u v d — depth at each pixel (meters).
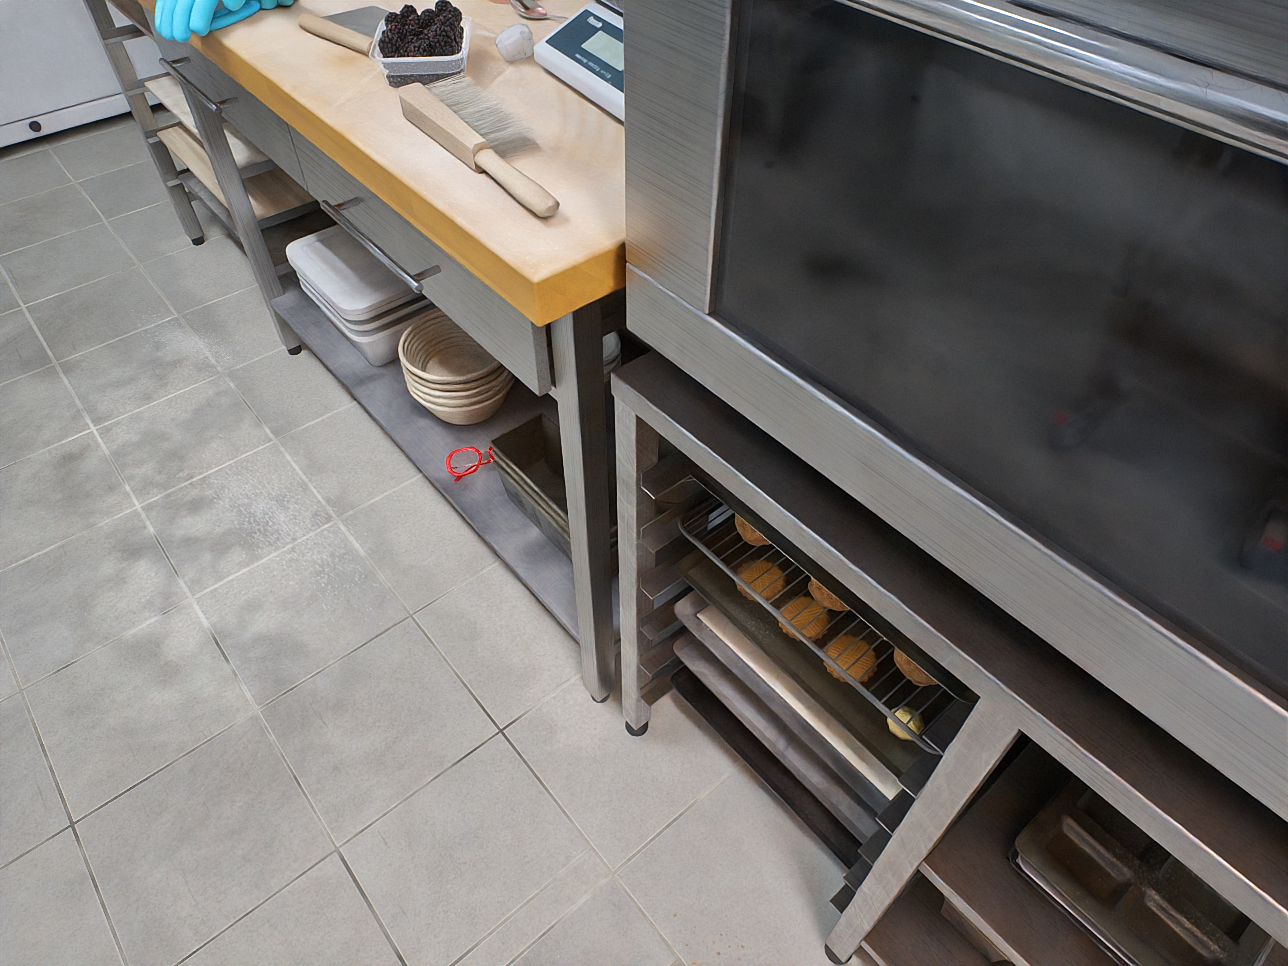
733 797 1.340
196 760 1.376
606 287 0.808
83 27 2.671
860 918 1.031
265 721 1.423
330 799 1.334
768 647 1.024
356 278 1.701
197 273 2.305
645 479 0.937
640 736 1.409
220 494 1.765
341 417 1.924
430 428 1.658
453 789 1.346
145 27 1.682
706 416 0.800
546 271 0.751
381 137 0.921
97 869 1.260
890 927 1.086
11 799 1.330
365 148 0.905
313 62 1.057
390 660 1.503
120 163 2.720
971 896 0.831
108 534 1.691
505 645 1.525
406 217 0.901
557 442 1.465
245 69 1.084
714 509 1.047
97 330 2.135
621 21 0.982
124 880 1.250
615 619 1.363
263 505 1.745
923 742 0.833
